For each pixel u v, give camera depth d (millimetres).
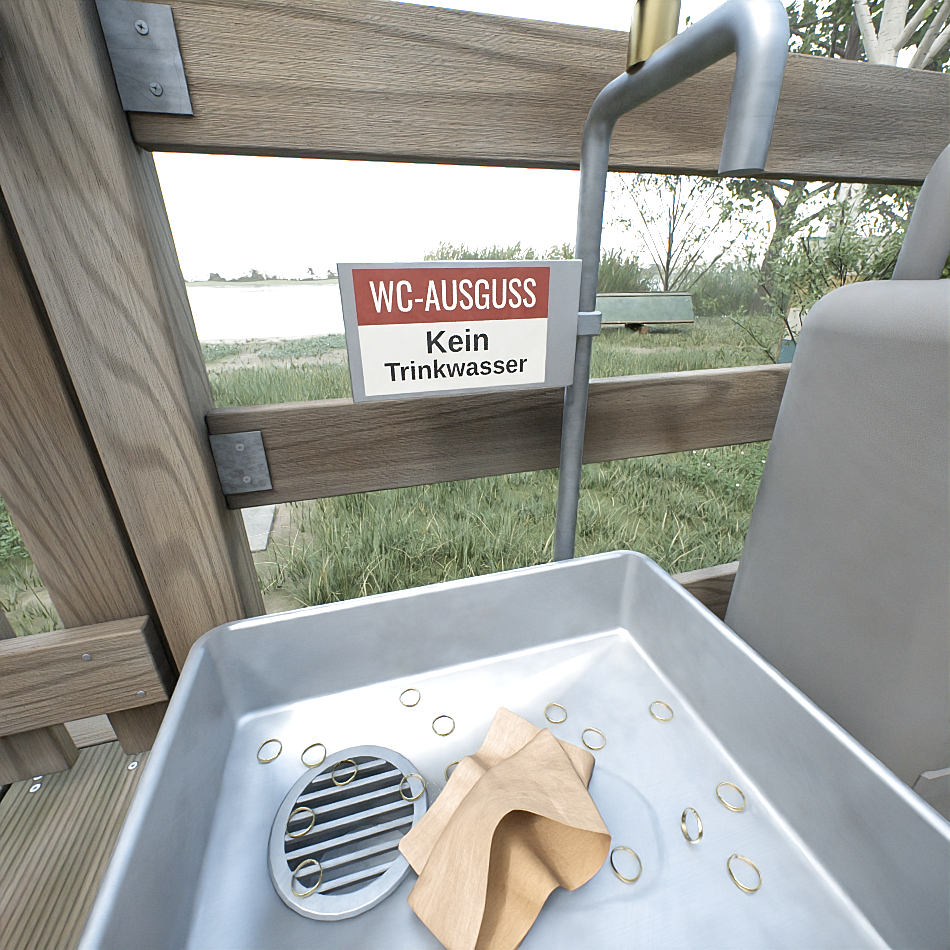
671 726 388
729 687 356
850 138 432
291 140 319
